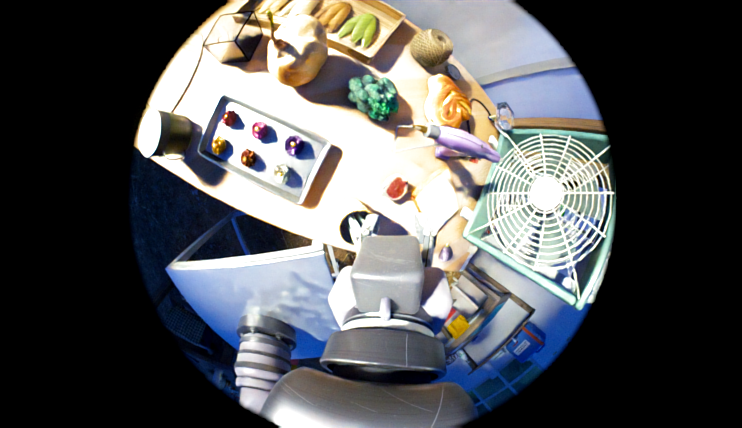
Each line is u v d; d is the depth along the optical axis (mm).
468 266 1705
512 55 196
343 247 337
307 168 271
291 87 222
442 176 350
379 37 231
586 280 84
